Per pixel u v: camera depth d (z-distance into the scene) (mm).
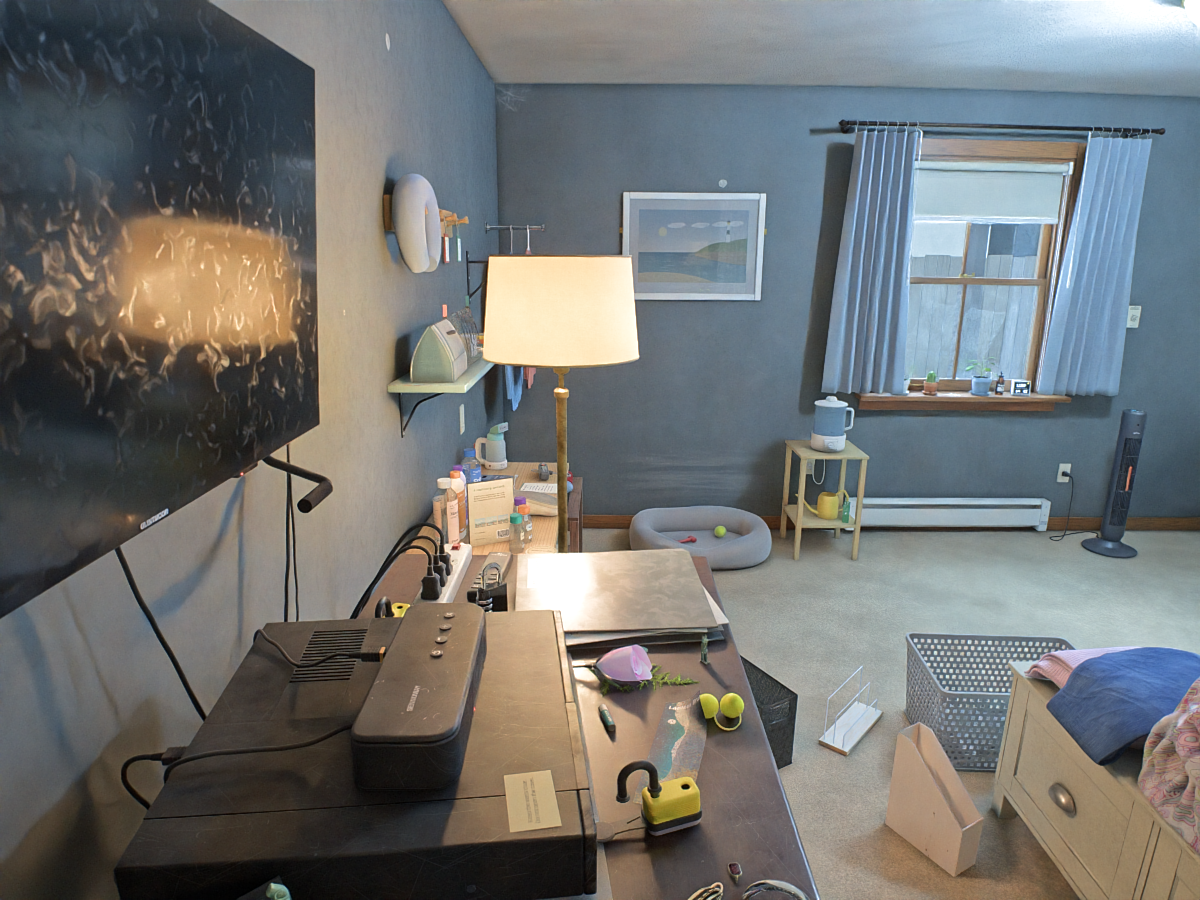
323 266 1508
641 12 2675
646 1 2556
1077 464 4318
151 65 731
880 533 4366
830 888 1891
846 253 3842
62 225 628
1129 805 1581
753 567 3884
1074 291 3918
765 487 4366
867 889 1886
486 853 626
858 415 4252
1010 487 4357
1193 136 3845
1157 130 3678
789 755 2356
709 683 1005
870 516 4322
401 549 1164
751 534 3883
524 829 640
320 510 1504
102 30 654
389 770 673
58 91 608
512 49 3173
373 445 1852
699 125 3859
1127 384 4193
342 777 702
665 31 2903
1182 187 3913
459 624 872
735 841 729
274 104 1012
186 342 842
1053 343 3975
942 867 1950
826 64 3371
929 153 3867
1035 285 4114
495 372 3936
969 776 2305
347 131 1635
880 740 2485
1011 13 2596
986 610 3408
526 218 3986
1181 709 1491
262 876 605
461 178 2952
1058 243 4011
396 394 2056
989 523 4329
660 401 4239
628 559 1299
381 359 1913
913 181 3748
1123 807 1600
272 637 960
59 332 636
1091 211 3785
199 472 893
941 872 1937
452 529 2086
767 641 3135
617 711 942
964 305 4152
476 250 3318
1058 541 4243
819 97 3819
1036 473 4334
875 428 4271
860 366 4012
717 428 4277
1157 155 3872
